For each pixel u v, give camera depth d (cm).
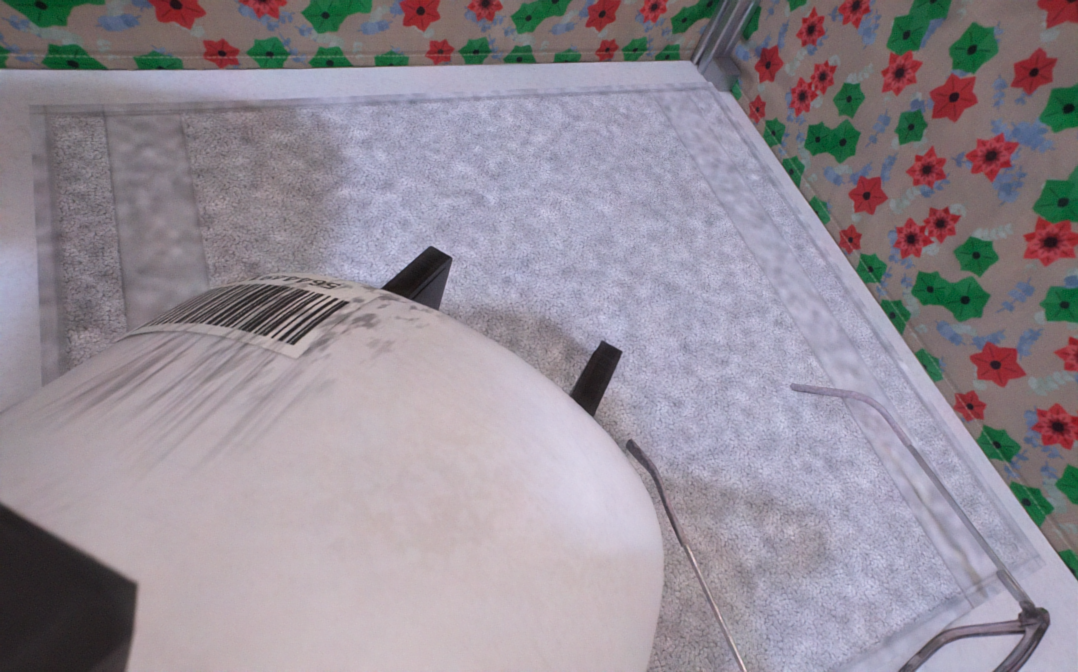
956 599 28.3
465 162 34.1
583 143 37.6
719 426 29.6
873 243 37.5
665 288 33.3
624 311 31.7
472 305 29.4
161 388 5.1
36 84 29.6
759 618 25.3
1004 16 28.8
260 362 5.4
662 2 40.7
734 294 34.5
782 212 39.4
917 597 27.8
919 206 34.3
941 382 35.4
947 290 33.9
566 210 34.3
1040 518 32.1
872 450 31.4
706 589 21.6
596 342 30.2
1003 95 29.5
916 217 34.6
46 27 28.7
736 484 28.3
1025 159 29.2
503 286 30.4
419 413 5.4
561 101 39.1
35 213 25.9
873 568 27.9
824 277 37.3
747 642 24.7
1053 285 29.2
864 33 35.1
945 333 34.5
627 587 5.9
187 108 30.8
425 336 6.2
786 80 40.8
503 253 31.5
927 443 32.7
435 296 9.9
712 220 37.2
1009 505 32.5
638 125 40.0
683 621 24.4
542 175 35.2
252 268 27.2
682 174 38.6
